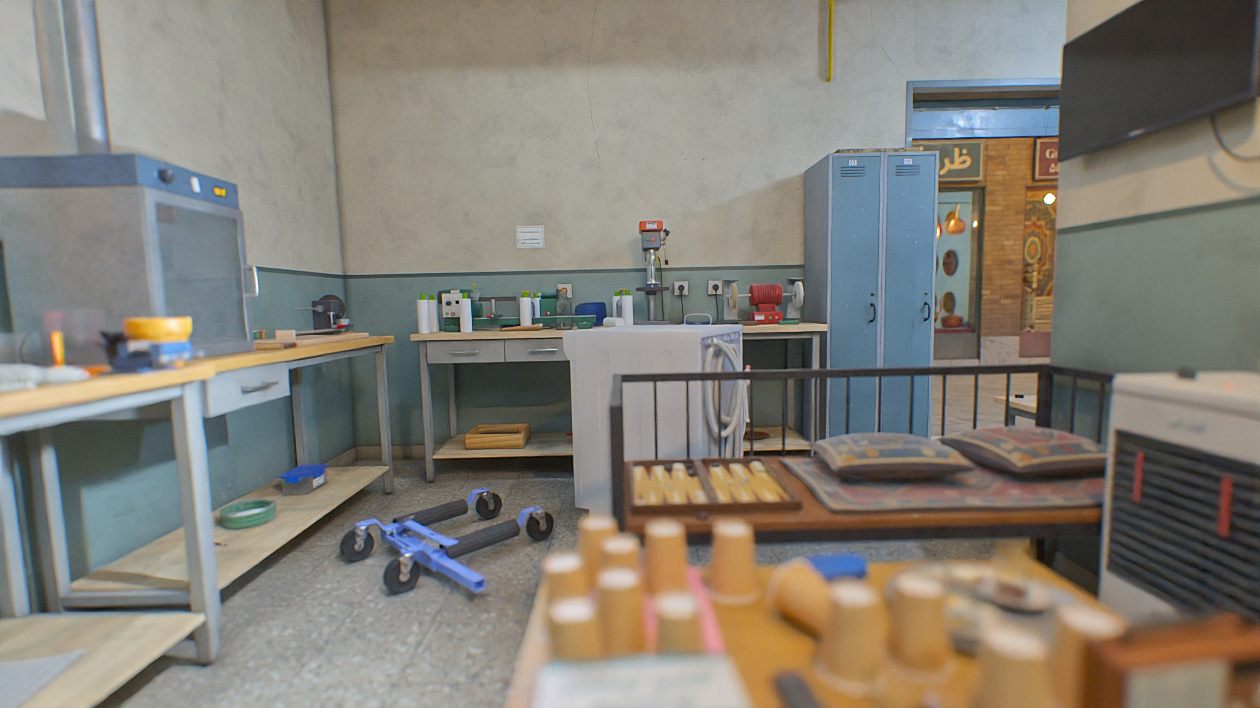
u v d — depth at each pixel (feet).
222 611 6.517
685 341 7.856
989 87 12.384
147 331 4.978
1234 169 4.789
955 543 7.854
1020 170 24.511
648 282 11.270
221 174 8.786
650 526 3.485
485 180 12.401
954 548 7.700
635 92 12.249
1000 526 4.838
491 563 7.574
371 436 12.927
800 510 5.003
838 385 11.357
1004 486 5.480
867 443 5.733
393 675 5.310
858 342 11.277
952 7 12.134
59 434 6.176
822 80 12.256
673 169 12.411
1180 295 5.278
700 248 12.580
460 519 9.167
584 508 9.531
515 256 12.564
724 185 12.453
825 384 11.409
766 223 12.539
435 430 12.925
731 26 12.135
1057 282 6.766
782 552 7.700
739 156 12.396
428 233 12.501
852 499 5.189
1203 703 2.109
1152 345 5.570
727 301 11.743
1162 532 4.160
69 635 5.118
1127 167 5.797
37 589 5.908
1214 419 3.758
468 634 5.946
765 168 12.425
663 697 2.192
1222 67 4.634
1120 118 5.586
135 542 7.096
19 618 5.426
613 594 2.750
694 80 12.235
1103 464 5.513
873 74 12.253
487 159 12.359
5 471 5.379
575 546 8.044
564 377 12.832
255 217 9.579
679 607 2.606
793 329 10.732
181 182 5.975
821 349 11.592
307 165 11.215
